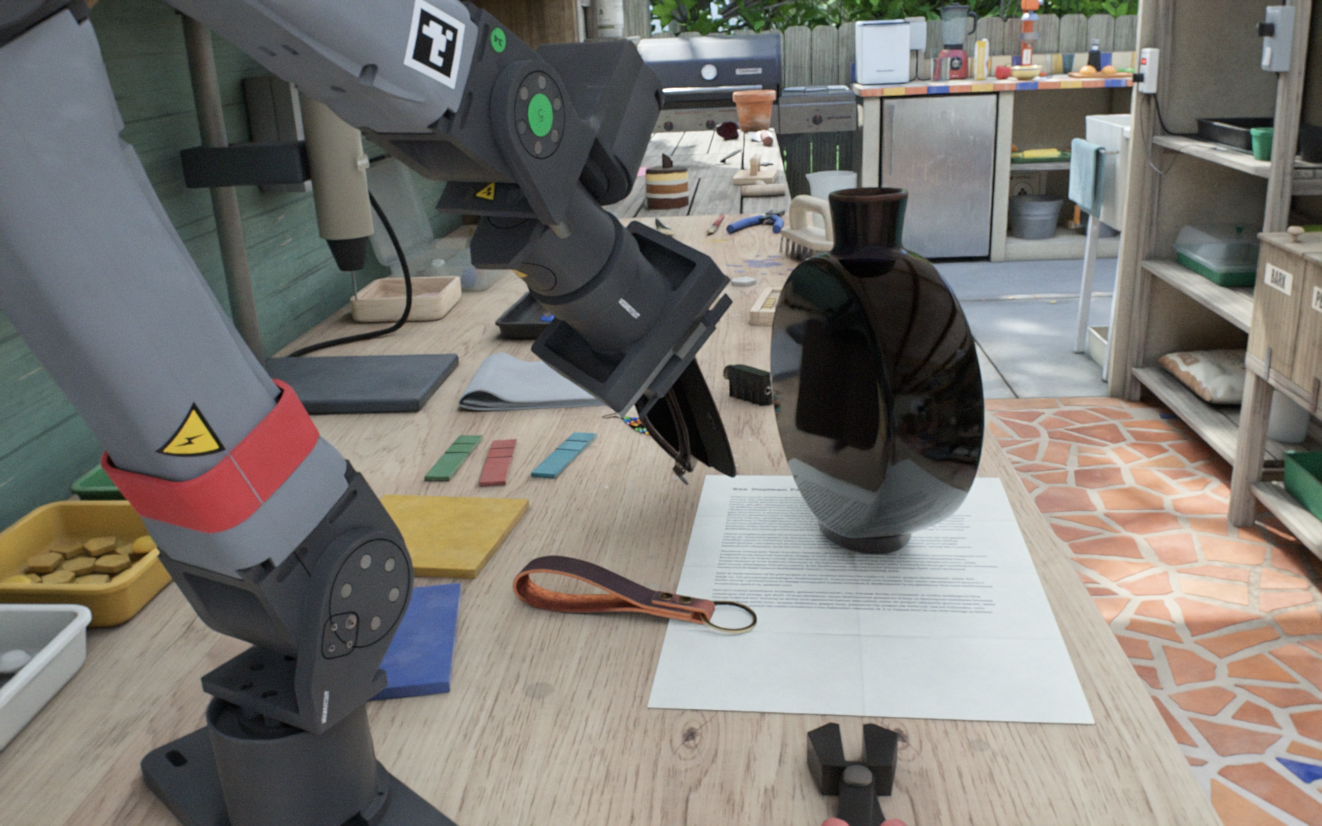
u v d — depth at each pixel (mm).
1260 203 3412
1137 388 3584
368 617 429
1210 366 3260
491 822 468
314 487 405
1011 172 5605
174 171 1000
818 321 653
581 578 623
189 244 1025
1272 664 2126
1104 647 575
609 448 883
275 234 1212
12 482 767
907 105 5474
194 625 641
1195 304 3531
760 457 850
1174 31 3262
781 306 709
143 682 584
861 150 5645
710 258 606
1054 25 5875
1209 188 3408
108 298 330
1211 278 3125
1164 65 3249
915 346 592
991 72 5946
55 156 307
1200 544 2626
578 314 575
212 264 1069
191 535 390
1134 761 486
